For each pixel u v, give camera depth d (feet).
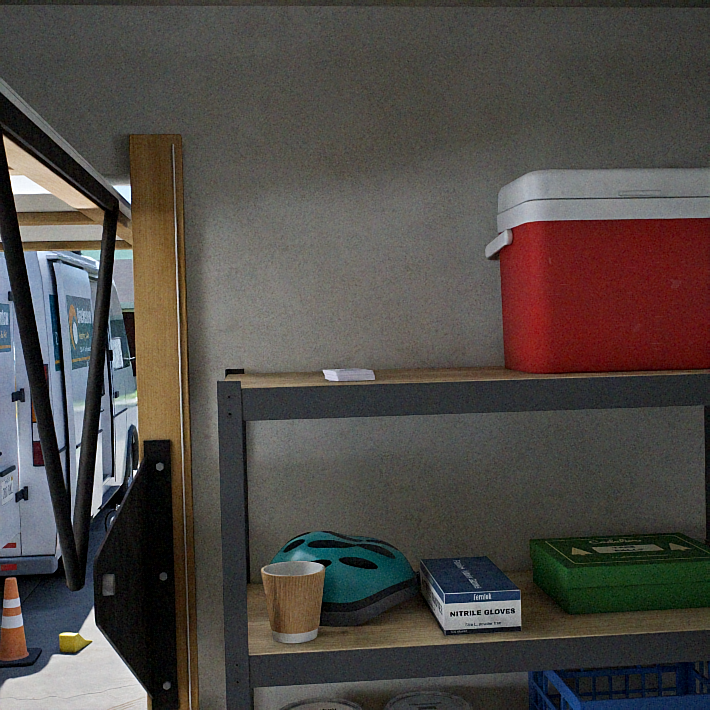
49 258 22.673
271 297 6.509
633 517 6.776
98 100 6.374
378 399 5.136
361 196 6.546
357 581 5.573
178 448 6.382
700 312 5.604
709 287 5.602
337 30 6.503
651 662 5.310
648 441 6.771
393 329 6.589
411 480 6.627
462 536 6.669
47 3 6.295
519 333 5.839
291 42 6.477
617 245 5.541
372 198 6.553
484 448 6.667
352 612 5.539
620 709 5.516
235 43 6.444
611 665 5.290
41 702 16.497
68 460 23.285
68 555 4.318
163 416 6.367
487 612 5.347
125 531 5.250
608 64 6.676
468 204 6.613
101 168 6.387
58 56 6.343
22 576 25.026
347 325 6.560
